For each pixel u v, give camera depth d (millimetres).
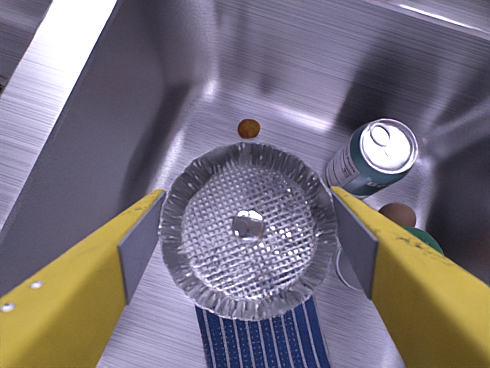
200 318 387
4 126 232
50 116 235
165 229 157
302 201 178
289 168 170
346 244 140
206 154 160
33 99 238
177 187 160
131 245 118
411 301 87
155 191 166
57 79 242
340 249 411
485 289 79
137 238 125
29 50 246
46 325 71
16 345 63
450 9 272
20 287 82
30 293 80
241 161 176
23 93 238
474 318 69
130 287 116
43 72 243
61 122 238
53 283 84
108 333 100
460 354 67
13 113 235
